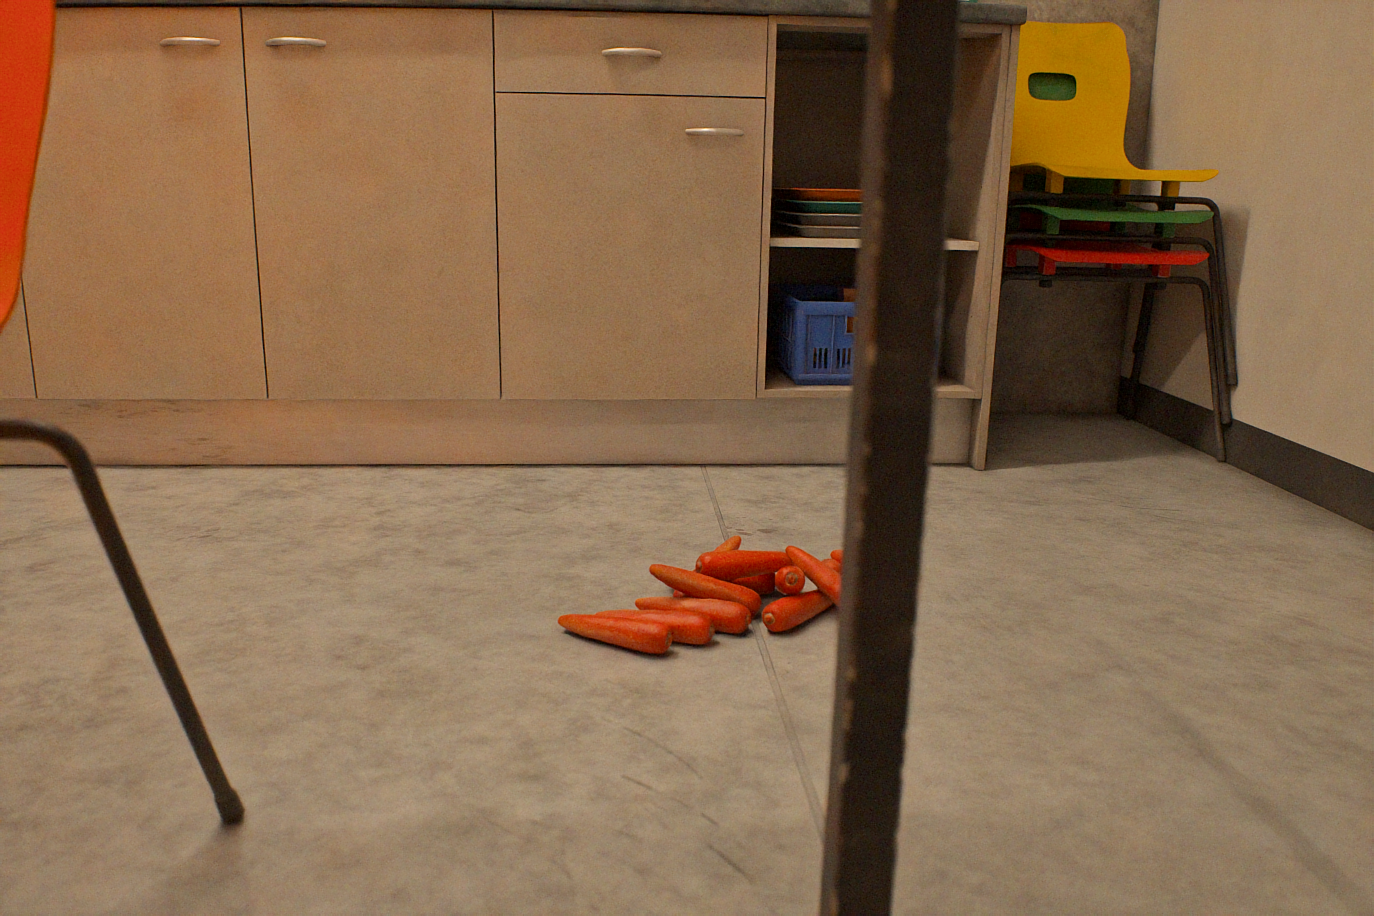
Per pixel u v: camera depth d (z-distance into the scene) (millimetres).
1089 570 1568
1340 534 1752
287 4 1812
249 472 2017
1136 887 840
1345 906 812
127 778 968
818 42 2224
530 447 2098
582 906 813
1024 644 1306
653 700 1150
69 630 1287
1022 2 2450
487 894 824
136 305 1924
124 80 1823
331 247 1924
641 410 2095
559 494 1912
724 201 1955
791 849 890
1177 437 2419
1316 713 1131
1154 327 2527
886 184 536
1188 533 1747
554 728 1085
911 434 571
